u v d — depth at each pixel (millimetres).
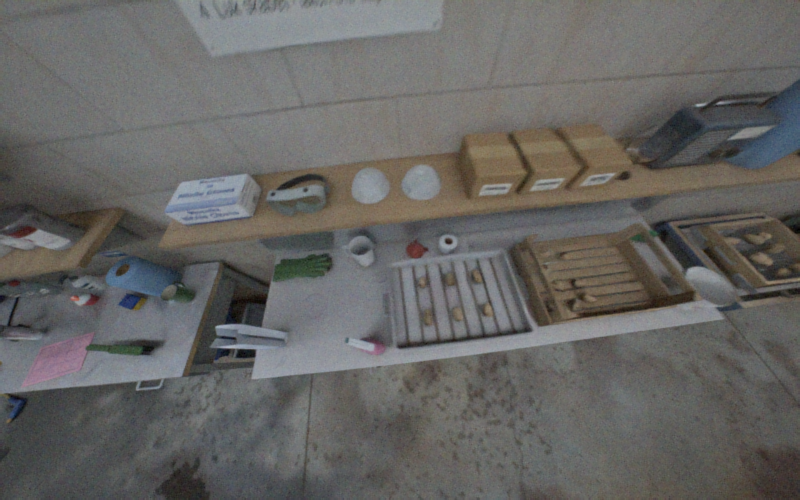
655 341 1603
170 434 1451
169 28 357
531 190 553
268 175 658
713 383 1449
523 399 1470
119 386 1613
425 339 875
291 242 1013
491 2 375
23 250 634
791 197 1186
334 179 633
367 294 985
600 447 1320
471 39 421
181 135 525
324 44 404
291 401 1527
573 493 1224
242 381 1602
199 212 529
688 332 1621
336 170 653
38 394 1604
